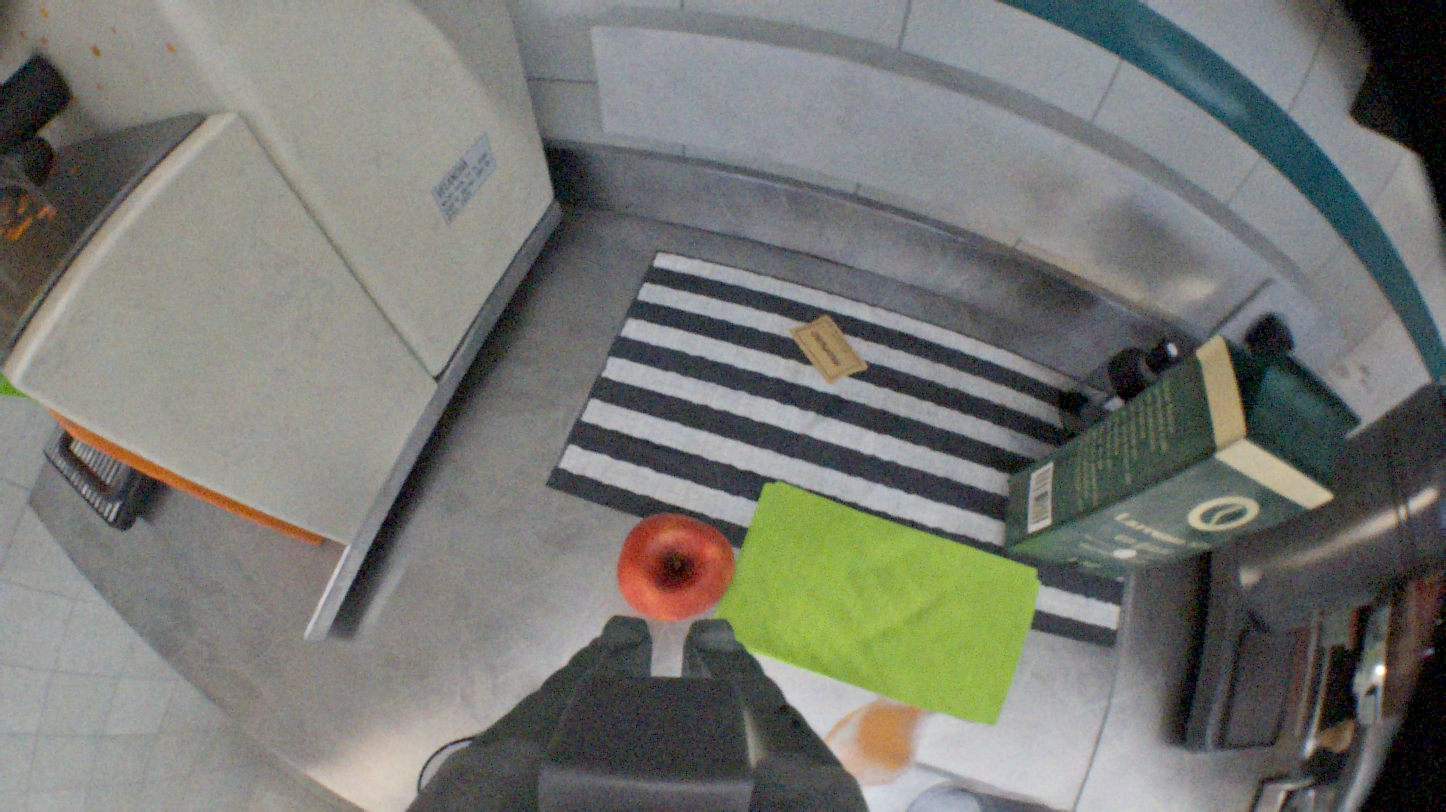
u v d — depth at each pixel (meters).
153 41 0.127
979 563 0.313
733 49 0.264
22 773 0.396
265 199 0.192
